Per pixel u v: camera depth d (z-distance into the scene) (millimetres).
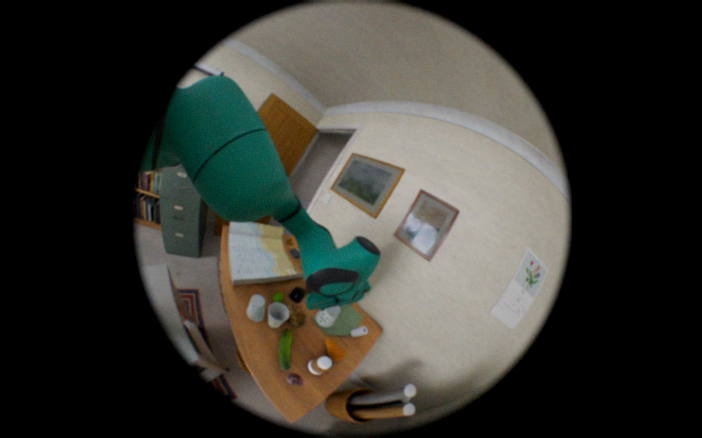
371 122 960
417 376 324
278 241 806
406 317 537
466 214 486
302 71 685
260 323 283
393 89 640
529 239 212
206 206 827
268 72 606
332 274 204
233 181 72
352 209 884
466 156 505
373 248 263
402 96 669
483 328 257
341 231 899
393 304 599
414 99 633
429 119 660
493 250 362
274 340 256
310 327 400
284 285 539
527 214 237
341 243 879
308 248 249
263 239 708
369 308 667
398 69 427
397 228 673
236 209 86
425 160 656
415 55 260
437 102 528
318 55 454
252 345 186
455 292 435
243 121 63
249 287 387
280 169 120
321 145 1791
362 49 343
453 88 336
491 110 257
